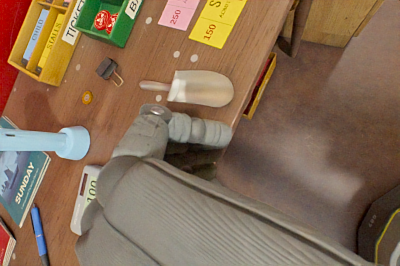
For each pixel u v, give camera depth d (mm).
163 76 263
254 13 225
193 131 80
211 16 246
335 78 836
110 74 295
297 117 874
